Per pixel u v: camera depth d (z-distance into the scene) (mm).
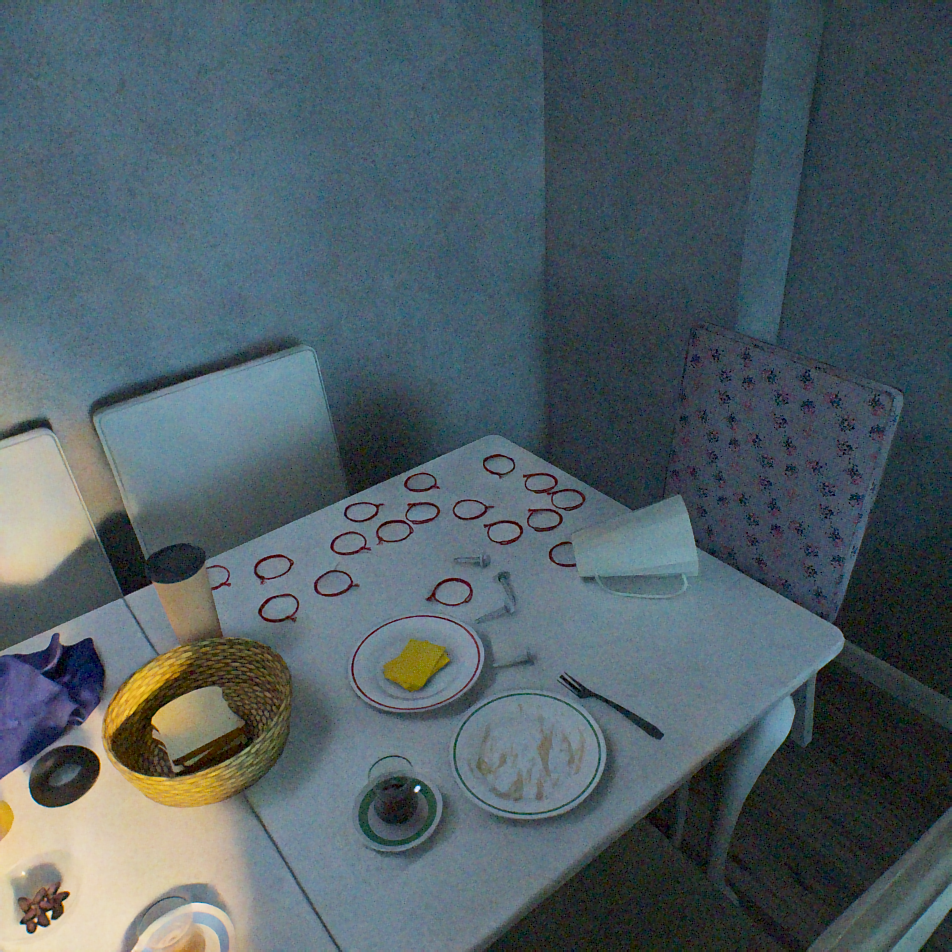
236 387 1717
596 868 1259
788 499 1664
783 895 1669
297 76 1652
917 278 1652
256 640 1313
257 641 1188
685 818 1830
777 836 1779
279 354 1772
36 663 1296
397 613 1346
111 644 1328
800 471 1625
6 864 1004
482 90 1930
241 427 1748
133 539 1838
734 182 1701
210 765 1086
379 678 1218
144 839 1021
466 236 2071
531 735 1111
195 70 1532
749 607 1303
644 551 1315
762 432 1675
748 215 1709
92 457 1706
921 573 1901
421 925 907
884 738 1976
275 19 1583
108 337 1629
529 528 1522
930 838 734
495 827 1003
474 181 2019
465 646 1246
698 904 1203
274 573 1458
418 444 2252
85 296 1572
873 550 1983
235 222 1694
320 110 1709
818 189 1748
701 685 1173
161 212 1596
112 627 1363
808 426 1583
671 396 2084
